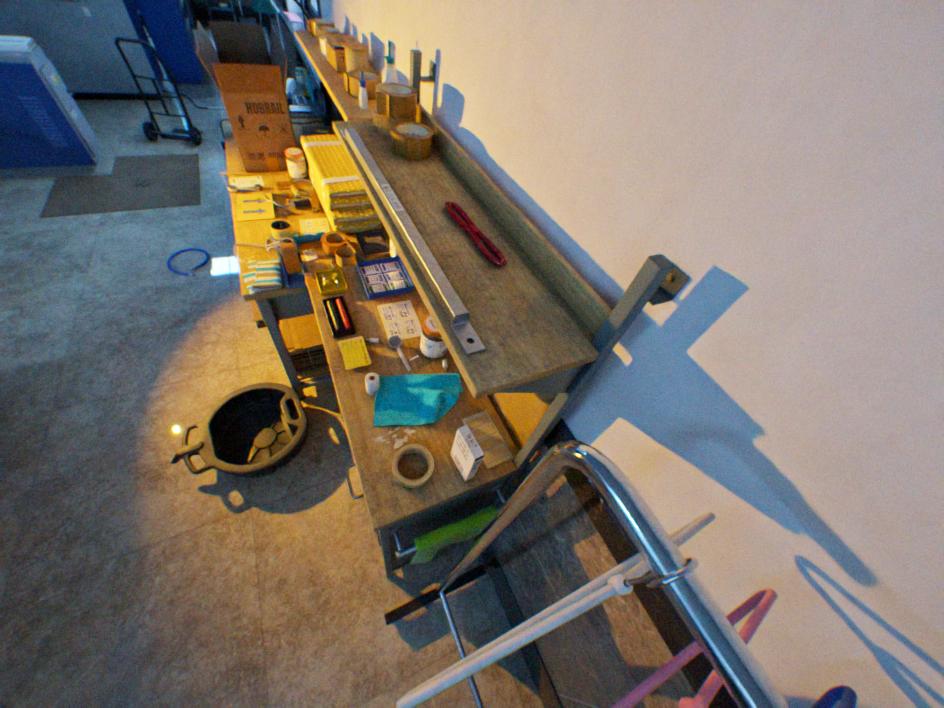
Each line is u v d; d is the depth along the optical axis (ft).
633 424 1.949
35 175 9.243
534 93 2.034
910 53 0.854
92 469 5.120
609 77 1.586
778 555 1.413
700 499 1.677
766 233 1.198
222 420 5.647
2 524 4.581
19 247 7.611
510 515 1.539
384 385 3.289
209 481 5.228
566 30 1.734
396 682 4.146
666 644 1.985
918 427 0.988
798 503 1.305
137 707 3.758
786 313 1.201
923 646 1.087
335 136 5.677
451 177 2.731
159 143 11.124
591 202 1.847
